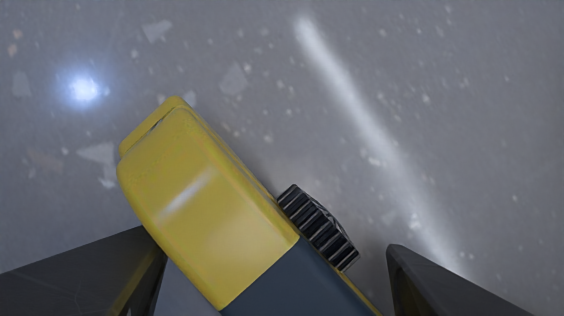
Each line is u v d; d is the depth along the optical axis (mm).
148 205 86
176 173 87
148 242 88
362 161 128
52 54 133
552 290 125
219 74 131
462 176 127
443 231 127
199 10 132
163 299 128
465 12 129
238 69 131
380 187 128
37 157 131
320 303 83
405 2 130
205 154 86
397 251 102
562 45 128
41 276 65
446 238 126
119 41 132
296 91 130
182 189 85
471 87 128
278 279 83
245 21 131
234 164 88
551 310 124
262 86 130
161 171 88
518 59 128
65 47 133
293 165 129
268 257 83
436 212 127
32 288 61
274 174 129
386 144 128
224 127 130
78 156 131
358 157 128
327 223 93
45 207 130
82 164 131
